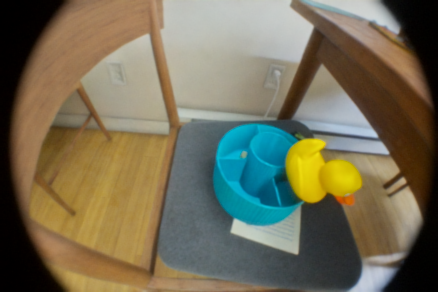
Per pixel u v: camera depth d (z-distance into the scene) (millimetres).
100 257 168
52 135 949
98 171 855
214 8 612
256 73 802
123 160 917
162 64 396
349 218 865
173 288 287
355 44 224
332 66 366
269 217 278
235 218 321
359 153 1190
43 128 153
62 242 123
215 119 916
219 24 653
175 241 304
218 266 288
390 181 974
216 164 301
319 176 229
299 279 286
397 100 165
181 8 609
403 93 157
